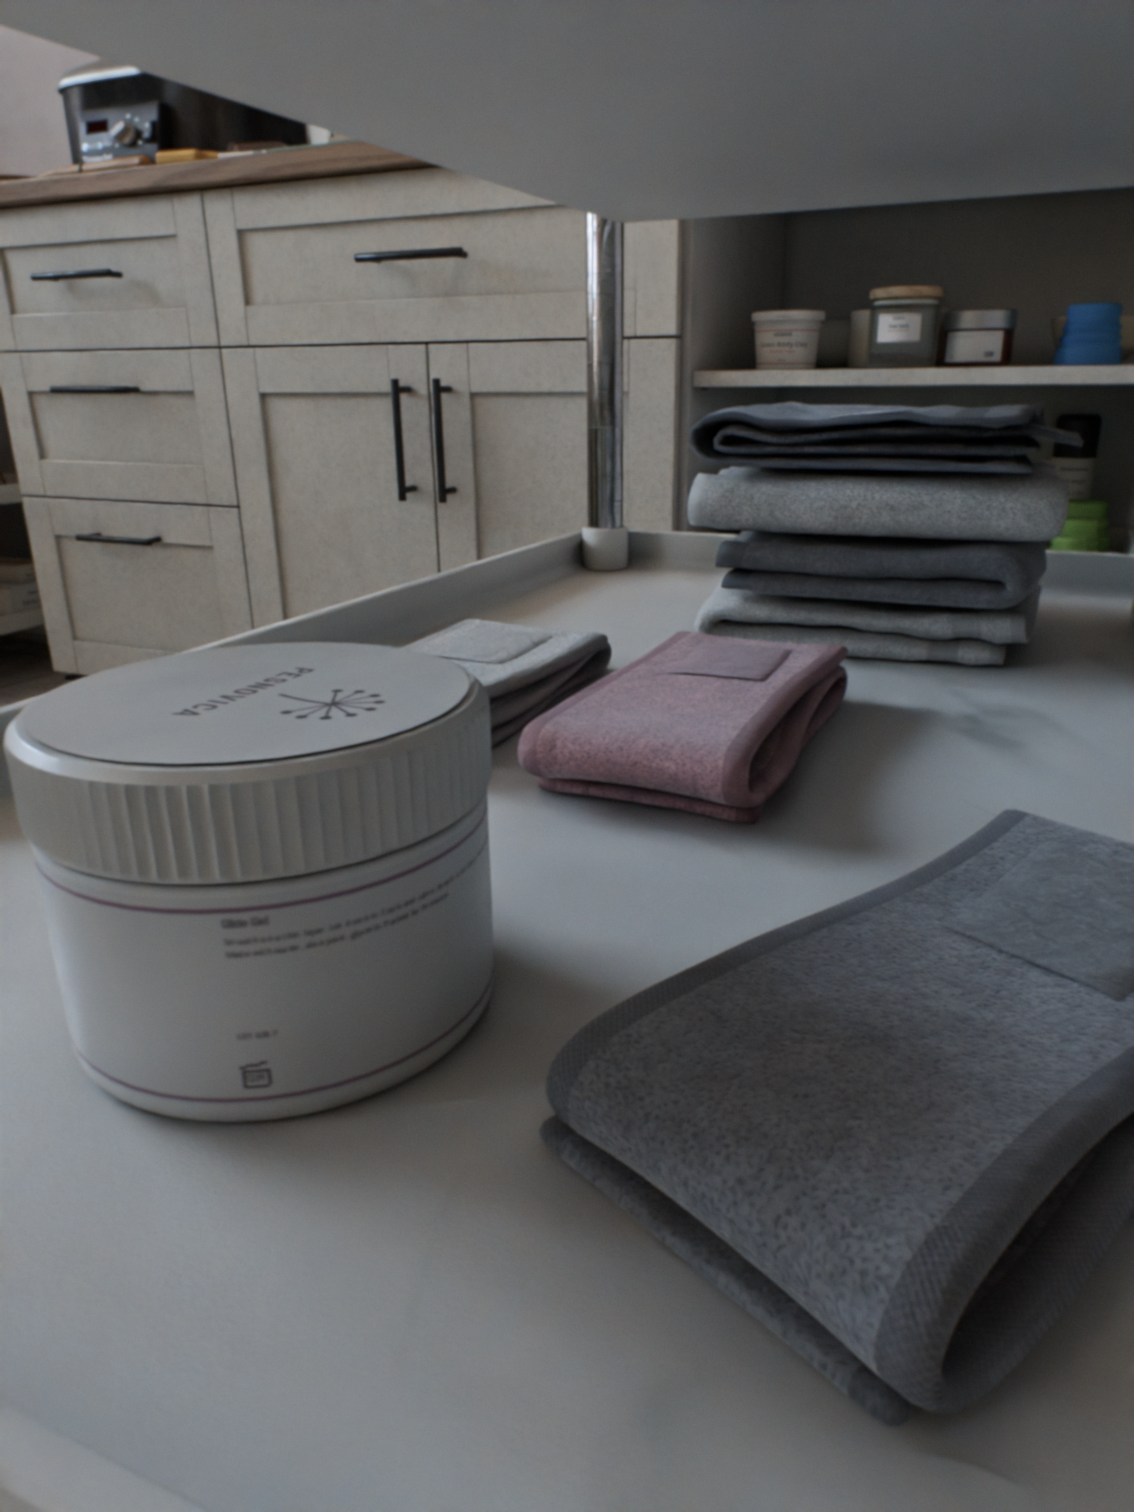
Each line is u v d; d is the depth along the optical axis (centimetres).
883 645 44.4
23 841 27.9
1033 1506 11.4
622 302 61.6
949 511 41.2
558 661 38.7
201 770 15.1
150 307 155.3
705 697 33.9
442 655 39.6
